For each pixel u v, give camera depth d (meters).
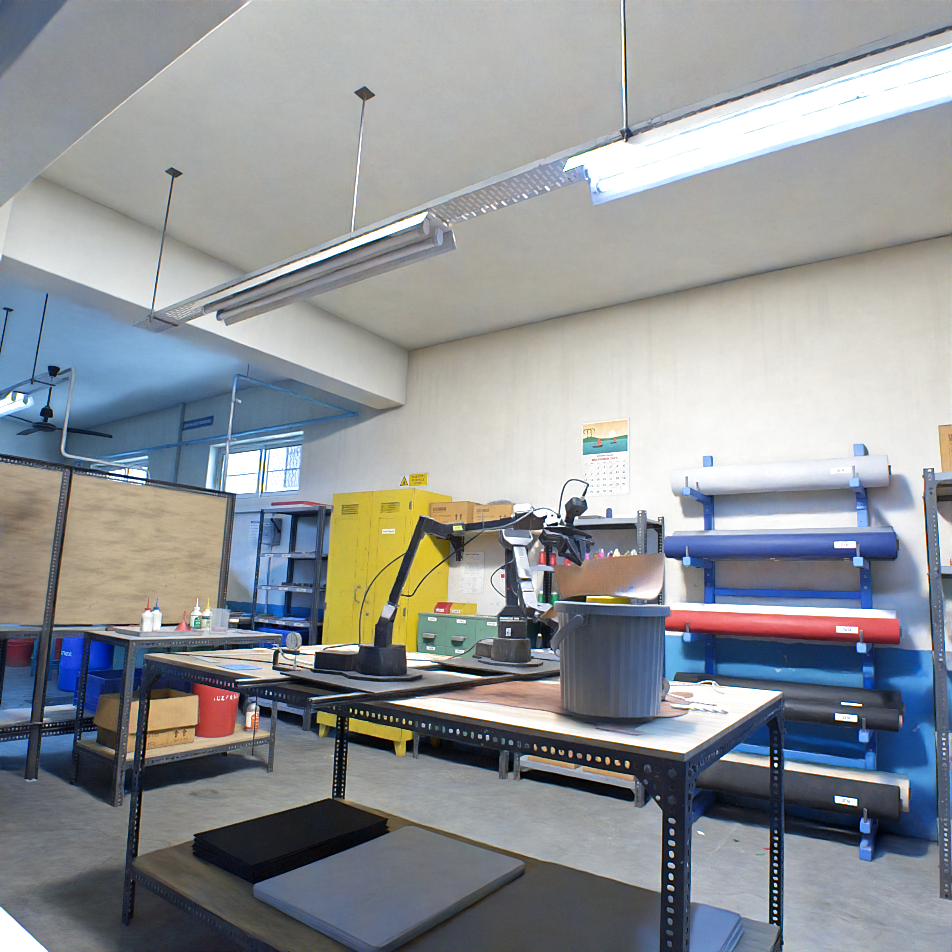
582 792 3.640
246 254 3.874
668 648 3.806
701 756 1.189
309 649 2.571
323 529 5.141
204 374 6.237
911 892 2.386
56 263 3.161
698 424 3.915
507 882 2.022
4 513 3.301
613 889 1.892
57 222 3.171
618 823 3.151
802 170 2.867
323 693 1.628
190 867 2.001
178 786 3.388
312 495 5.814
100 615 3.677
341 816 2.392
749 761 3.261
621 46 2.251
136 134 2.800
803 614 3.227
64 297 3.431
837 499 3.413
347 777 3.742
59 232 3.178
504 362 4.825
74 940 1.856
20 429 8.571
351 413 5.542
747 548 3.250
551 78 2.421
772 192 3.045
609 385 4.300
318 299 4.478
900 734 3.076
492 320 4.724
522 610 2.201
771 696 1.780
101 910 2.049
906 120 2.500
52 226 3.150
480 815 3.205
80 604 3.589
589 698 1.349
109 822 2.814
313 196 3.258
